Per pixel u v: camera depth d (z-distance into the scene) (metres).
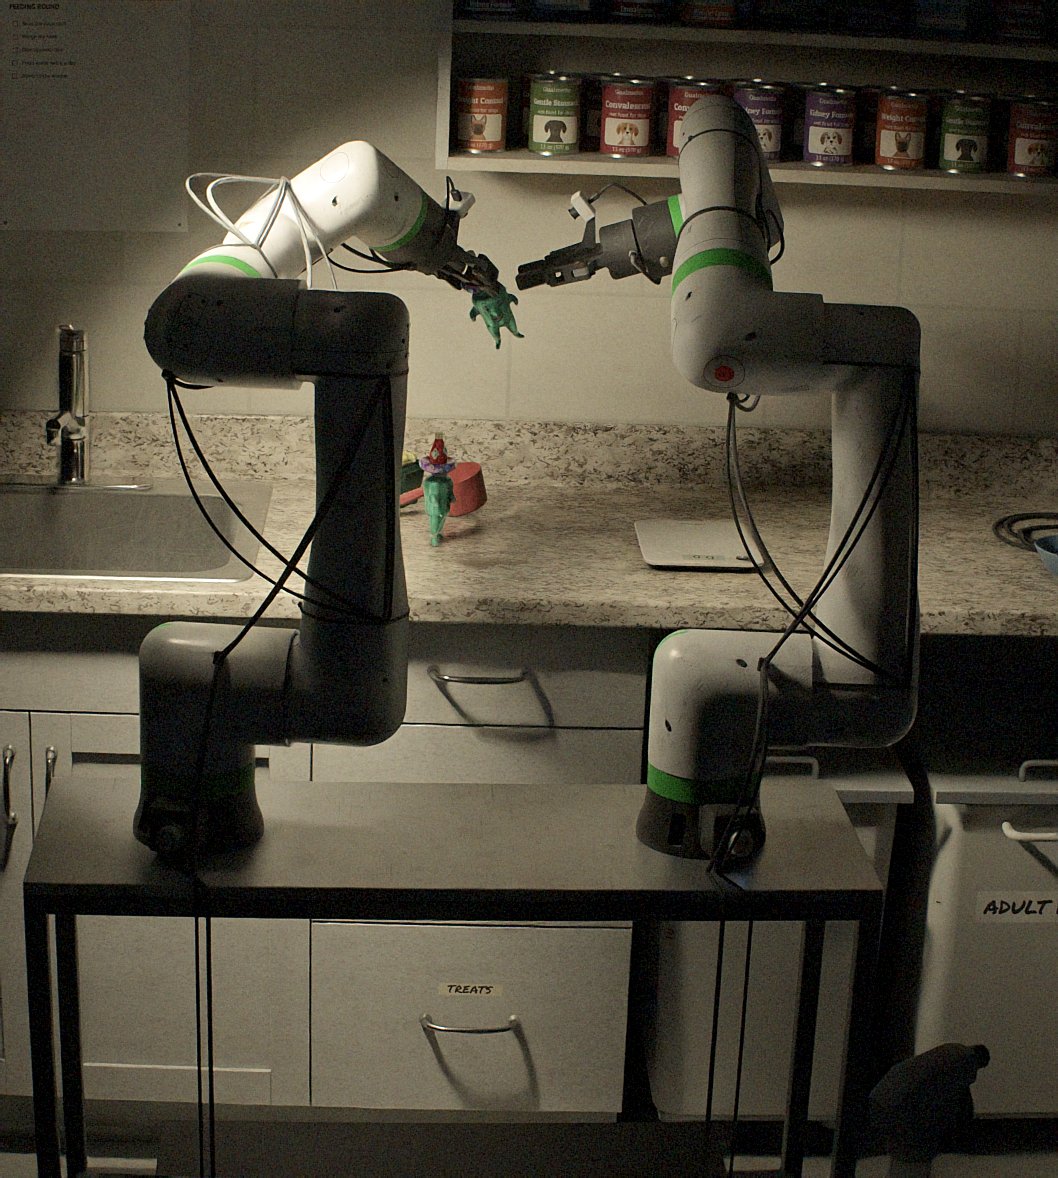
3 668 3.485
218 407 4.003
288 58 3.846
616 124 3.710
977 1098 3.795
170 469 4.008
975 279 3.992
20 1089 3.677
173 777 2.913
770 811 3.130
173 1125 3.214
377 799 3.119
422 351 3.991
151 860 2.906
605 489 4.027
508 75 3.859
